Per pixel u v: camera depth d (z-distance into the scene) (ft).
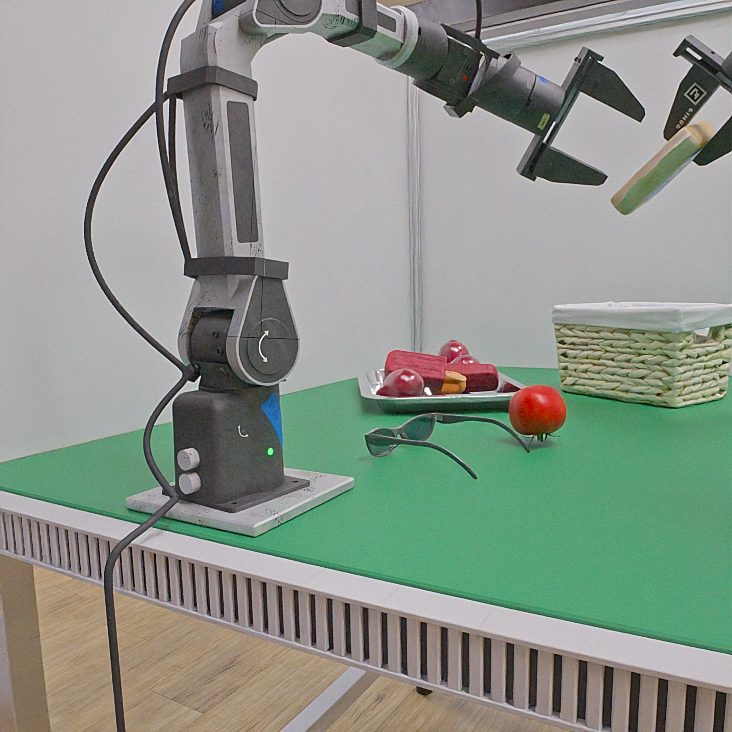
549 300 4.617
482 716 4.989
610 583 1.294
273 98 3.575
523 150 4.593
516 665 1.129
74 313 2.576
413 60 2.177
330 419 3.017
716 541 1.484
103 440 2.674
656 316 3.050
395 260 4.849
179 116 3.001
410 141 4.939
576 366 3.512
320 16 1.778
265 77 3.510
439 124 4.879
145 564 1.582
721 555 1.406
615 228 4.348
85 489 2.001
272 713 5.084
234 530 1.611
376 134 4.544
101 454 2.439
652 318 3.066
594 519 1.653
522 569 1.373
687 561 1.383
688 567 1.353
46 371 2.480
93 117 2.609
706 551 1.431
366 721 4.967
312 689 5.393
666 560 1.392
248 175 1.729
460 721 4.938
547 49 4.435
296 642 1.374
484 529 1.607
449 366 3.554
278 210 3.653
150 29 2.831
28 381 2.418
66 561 1.745
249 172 1.731
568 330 3.520
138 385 2.864
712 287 4.096
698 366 3.127
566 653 1.079
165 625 6.487
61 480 2.102
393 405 3.107
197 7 3.062
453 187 4.878
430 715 5.020
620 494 1.844
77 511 1.827
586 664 1.077
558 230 4.534
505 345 4.810
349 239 4.296
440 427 2.793
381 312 4.697
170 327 3.010
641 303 3.670
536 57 4.478
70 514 1.802
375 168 4.550
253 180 1.741
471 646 1.169
